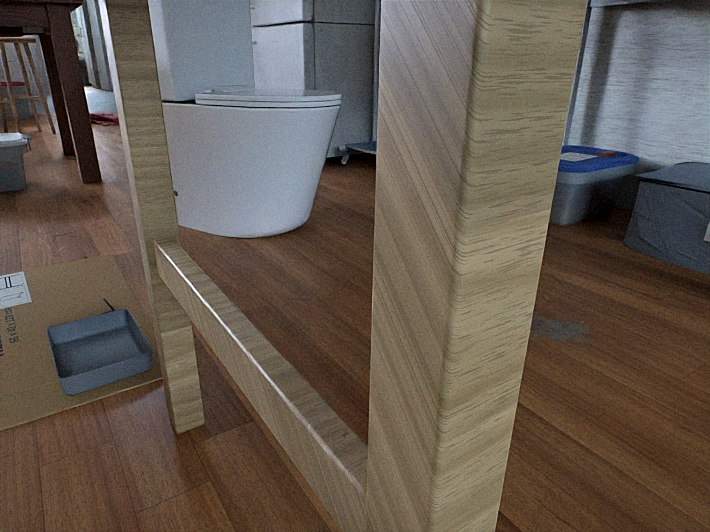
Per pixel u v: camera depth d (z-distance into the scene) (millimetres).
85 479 652
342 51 2421
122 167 2512
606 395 816
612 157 1686
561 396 813
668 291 1181
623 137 1791
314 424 305
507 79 132
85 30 8566
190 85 1467
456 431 176
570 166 1534
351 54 2453
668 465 676
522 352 183
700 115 1575
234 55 1584
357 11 2394
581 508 611
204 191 1505
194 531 581
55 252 1413
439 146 142
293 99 1280
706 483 647
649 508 611
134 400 803
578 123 1924
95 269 1290
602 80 1812
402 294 172
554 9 133
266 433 733
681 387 836
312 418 310
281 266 1320
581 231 1590
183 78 1442
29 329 1005
